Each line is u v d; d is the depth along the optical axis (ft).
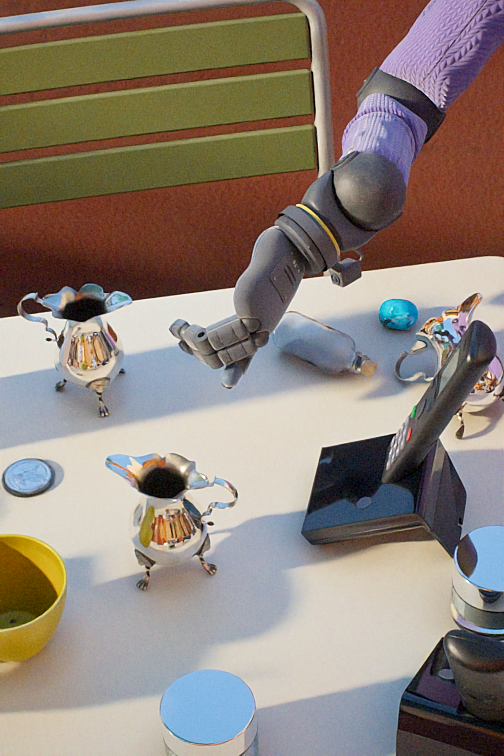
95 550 4.501
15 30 6.044
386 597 4.324
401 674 4.130
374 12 6.623
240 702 3.836
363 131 5.132
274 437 4.797
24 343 5.166
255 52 6.223
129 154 6.369
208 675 3.901
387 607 4.298
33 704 4.115
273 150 6.438
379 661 4.166
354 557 4.435
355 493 4.420
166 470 4.283
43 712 4.095
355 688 4.105
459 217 7.386
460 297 5.227
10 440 4.842
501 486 4.602
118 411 4.912
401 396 4.899
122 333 5.178
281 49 6.230
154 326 5.195
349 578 4.381
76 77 6.181
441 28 5.263
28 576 4.297
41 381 5.029
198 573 4.422
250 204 7.217
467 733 3.766
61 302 4.786
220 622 4.290
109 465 4.235
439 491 4.414
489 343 4.084
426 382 4.939
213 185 7.127
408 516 4.276
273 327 4.681
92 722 4.066
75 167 6.366
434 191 7.273
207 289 7.513
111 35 6.125
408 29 6.694
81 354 4.774
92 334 4.759
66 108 6.239
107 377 4.832
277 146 6.431
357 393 4.918
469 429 4.779
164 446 4.792
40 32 6.522
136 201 7.140
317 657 4.187
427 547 4.448
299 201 7.234
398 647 4.196
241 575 4.409
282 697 4.097
